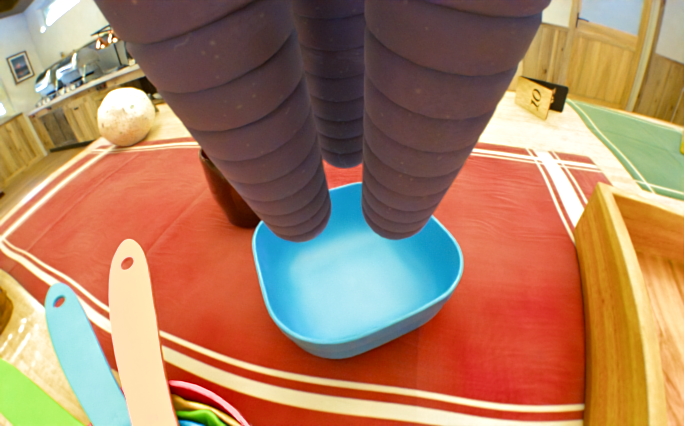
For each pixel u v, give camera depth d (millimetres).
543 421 94
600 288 118
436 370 127
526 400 105
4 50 2198
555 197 220
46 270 204
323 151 70
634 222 139
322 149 70
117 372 132
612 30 1610
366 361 136
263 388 128
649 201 128
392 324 105
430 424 106
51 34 2558
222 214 245
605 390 80
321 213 58
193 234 228
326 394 124
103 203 291
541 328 133
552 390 105
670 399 68
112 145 470
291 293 162
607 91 2007
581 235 163
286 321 136
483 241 191
